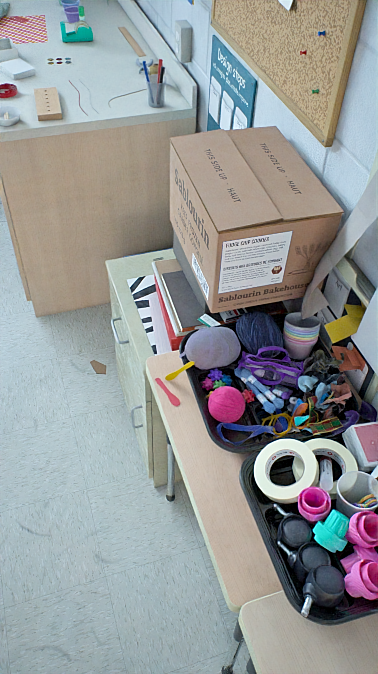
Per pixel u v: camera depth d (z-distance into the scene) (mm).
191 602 1687
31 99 1999
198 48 1905
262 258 1216
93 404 2162
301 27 1228
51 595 1691
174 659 1584
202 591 1709
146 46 2347
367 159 1125
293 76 1304
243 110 1633
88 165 2020
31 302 2528
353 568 944
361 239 1179
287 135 1426
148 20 2328
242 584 1030
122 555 1776
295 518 1049
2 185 1975
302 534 1020
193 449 1218
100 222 2211
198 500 1139
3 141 1863
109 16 2569
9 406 2146
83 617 1652
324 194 1223
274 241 1189
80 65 2203
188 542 1810
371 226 1135
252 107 1576
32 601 1678
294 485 1083
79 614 1657
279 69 1361
